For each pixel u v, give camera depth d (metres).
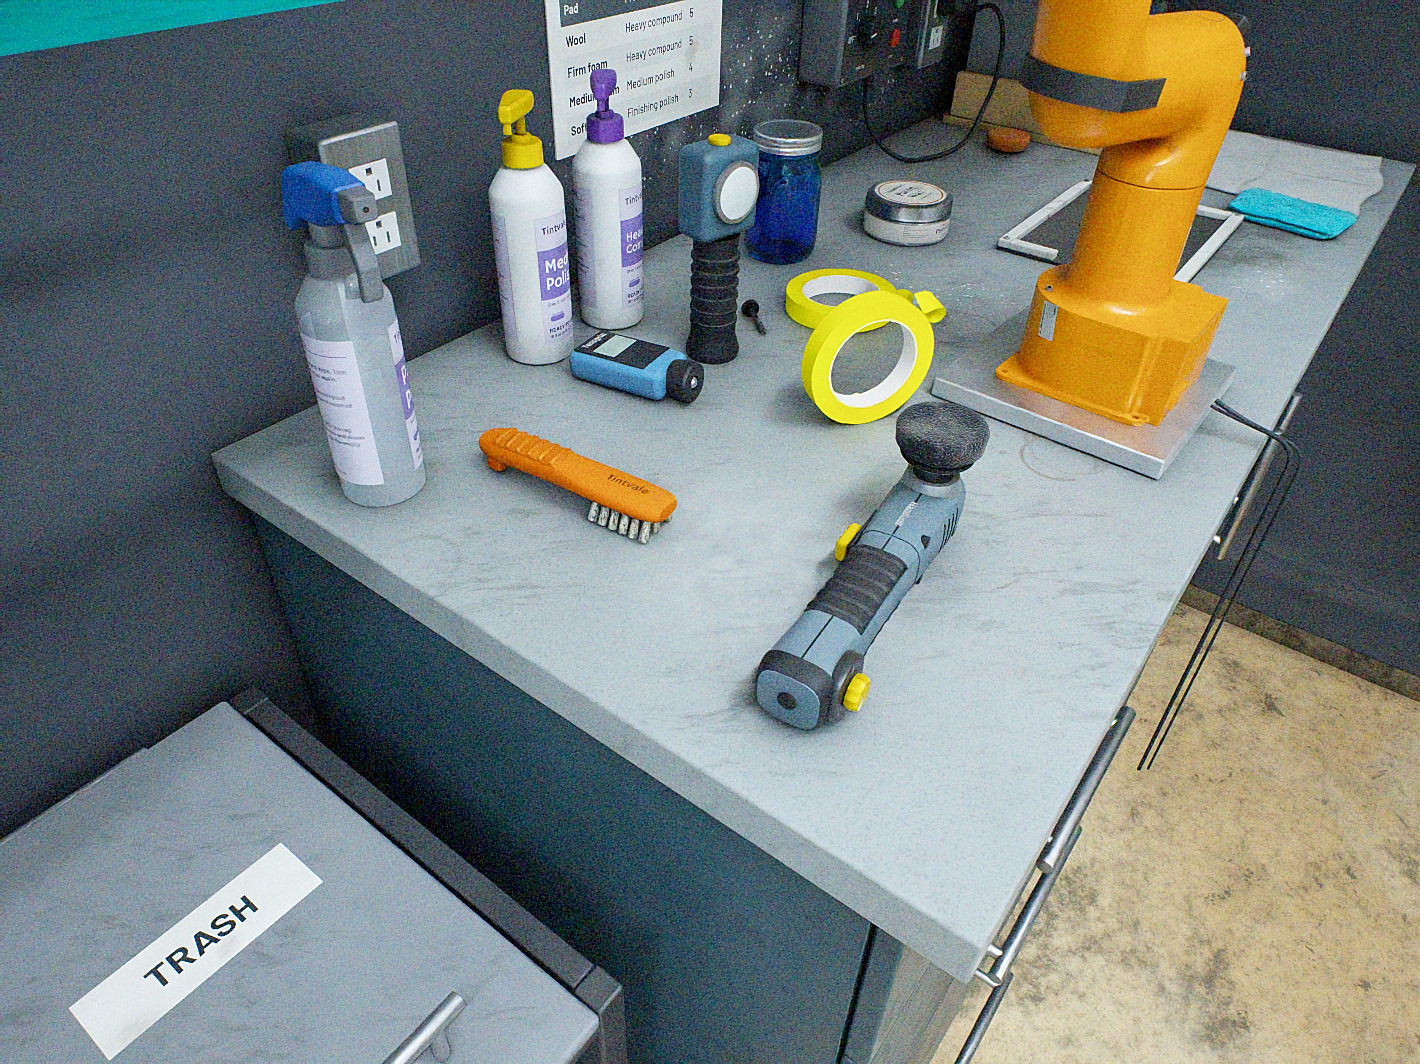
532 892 0.814
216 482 0.764
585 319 0.928
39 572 0.679
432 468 0.738
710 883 0.604
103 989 0.606
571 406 0.813
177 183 0.650
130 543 0.726
